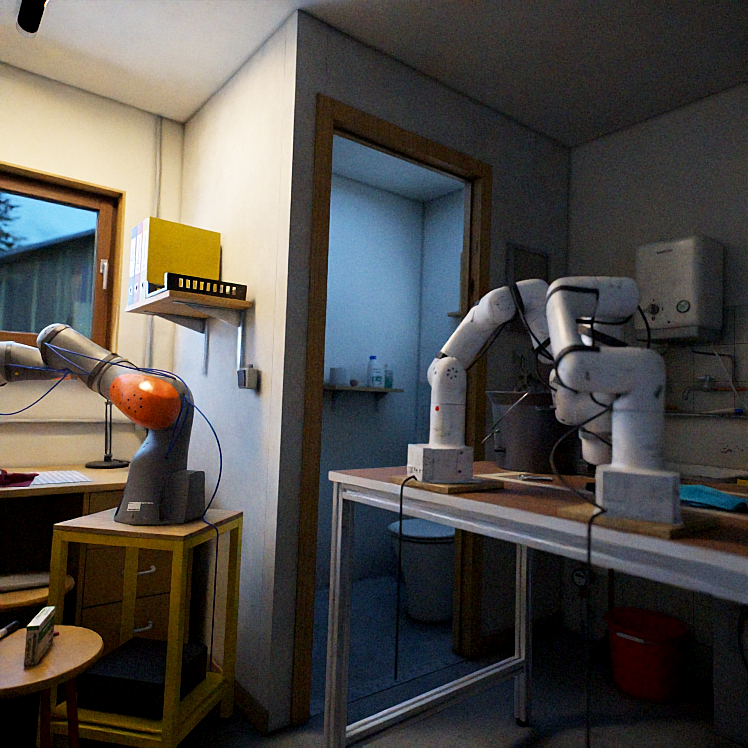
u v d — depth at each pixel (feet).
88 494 6.654
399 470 5.165
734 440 7.444
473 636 8.000
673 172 8.328
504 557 8.497
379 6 6.403
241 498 6.908
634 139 8.824
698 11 6.357
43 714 4.821
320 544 10.767
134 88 8.317
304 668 6.340
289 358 6.332
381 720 5.094
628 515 3.035
